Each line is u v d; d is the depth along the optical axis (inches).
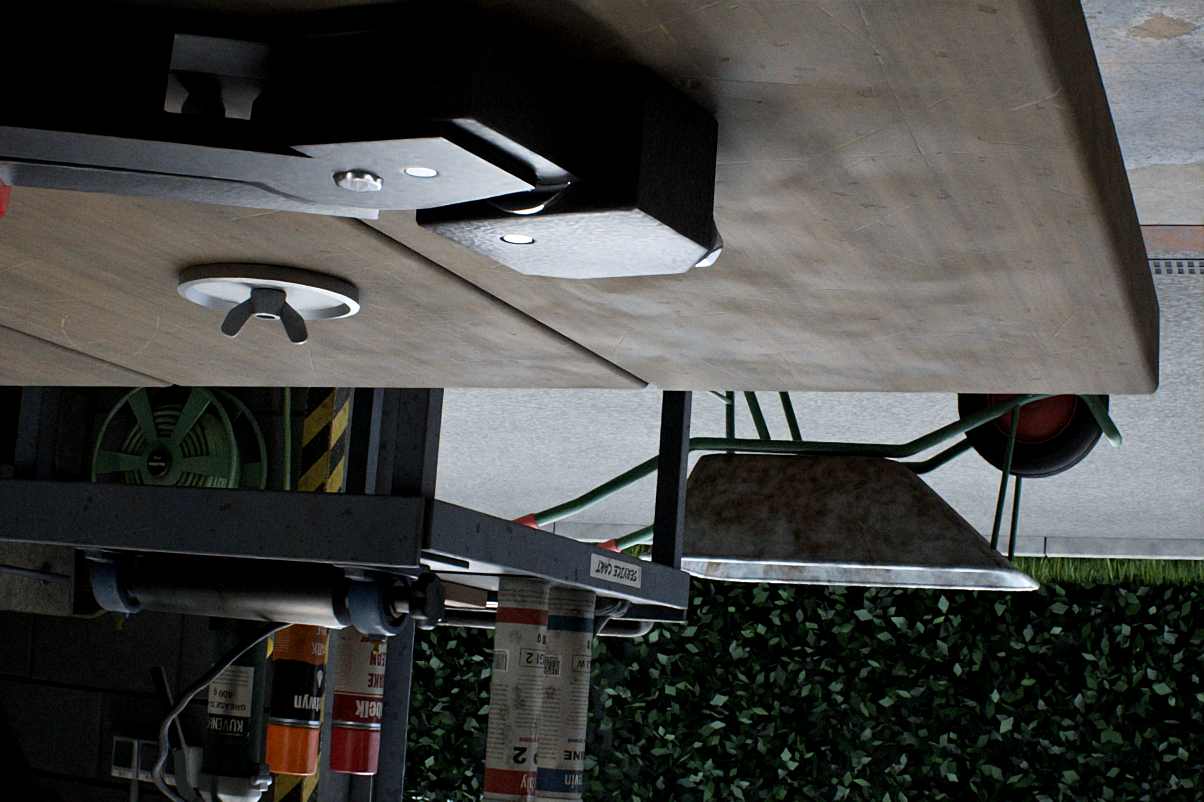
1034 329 21.15
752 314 21.57
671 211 13.55
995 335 21.67
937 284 19.34
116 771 139.80
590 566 74.72
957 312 20.60
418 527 60.46
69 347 27.30
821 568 178.13
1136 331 20.96
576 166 13.09
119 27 12.45
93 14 12.42
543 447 272.09
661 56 13.07
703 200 14.05
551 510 165.21
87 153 12.78
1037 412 161.64
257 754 74.60
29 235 19.94
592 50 13.04
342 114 12.41
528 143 12.50
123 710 142.86
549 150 12.75
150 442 138.43
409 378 27.90
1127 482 265.70
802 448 162.33
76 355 28.05
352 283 21.44
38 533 66.07
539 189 13.39
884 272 19.01
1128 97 101.54
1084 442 158.91
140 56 12.46
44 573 135.98
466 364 26.32
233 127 14.15
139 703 142.41
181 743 75.71
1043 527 335.18
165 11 12.66
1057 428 160.88
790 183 16.04
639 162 13.12
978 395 163.05
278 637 83.36
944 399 206.69
